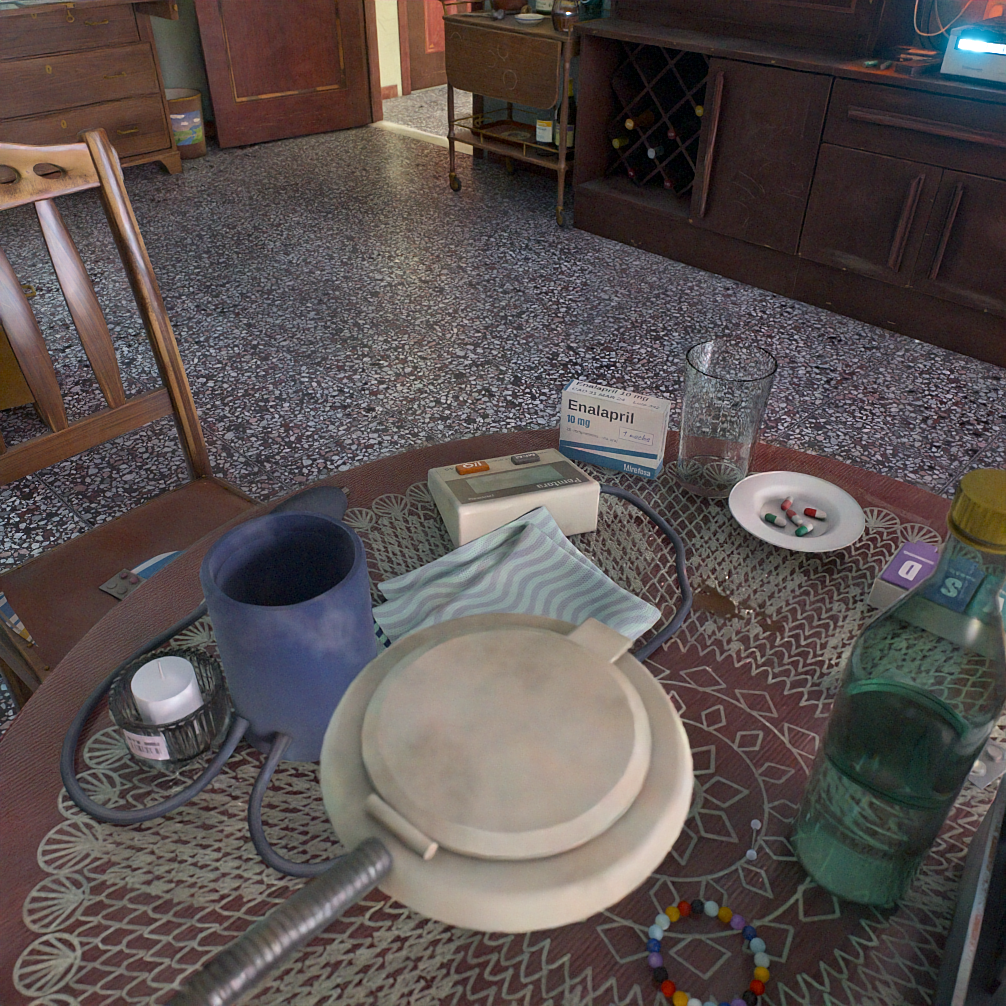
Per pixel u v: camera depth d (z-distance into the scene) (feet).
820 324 9.327
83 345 3.912
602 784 0.978
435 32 17.496
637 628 2.168
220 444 7.426
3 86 11.330
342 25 14.556
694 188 9.980
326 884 0.878
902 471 7.155
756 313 9.537
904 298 8.958
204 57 13.602
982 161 7.839
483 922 0.902
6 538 6.418
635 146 10.986
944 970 1.494
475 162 13.951
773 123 9.022
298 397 8.057
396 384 8.258
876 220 8.709
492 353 8.765
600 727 1.042
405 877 0.918
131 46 12.209
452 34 11.401
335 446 7.410
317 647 1.716
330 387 8.207
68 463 7.190
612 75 10.787
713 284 10.155
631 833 0.954
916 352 8.825
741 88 9.101
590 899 0.912
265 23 13.893
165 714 1.843
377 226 11.625
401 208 12.196
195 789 1.803
